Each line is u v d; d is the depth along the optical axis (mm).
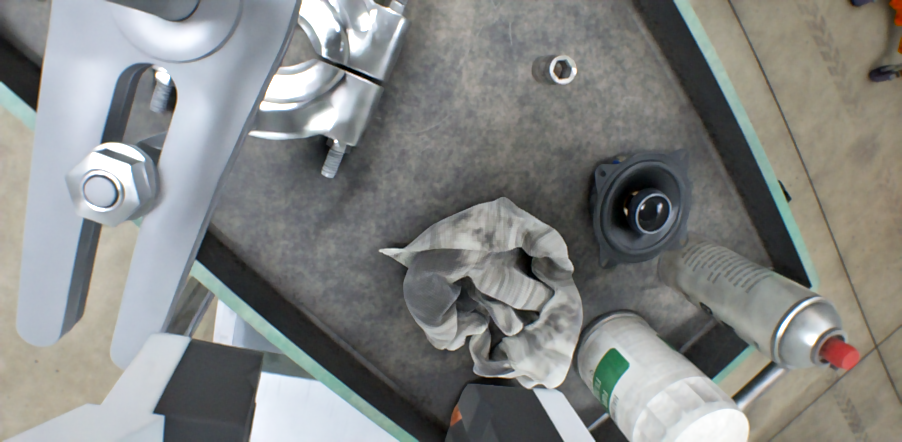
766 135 1419
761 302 355
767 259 519
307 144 382
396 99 386
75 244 141
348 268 420
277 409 615
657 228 403
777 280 362
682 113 442
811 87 1403
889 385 1976
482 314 438
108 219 129
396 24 342
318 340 410
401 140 397
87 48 126
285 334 369
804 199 1531
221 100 139
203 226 153
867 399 1973
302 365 375
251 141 372
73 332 1164
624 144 439
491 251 400
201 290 738
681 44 382
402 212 415
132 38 125
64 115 130
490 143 413
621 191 403
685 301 511
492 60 392
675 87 432
